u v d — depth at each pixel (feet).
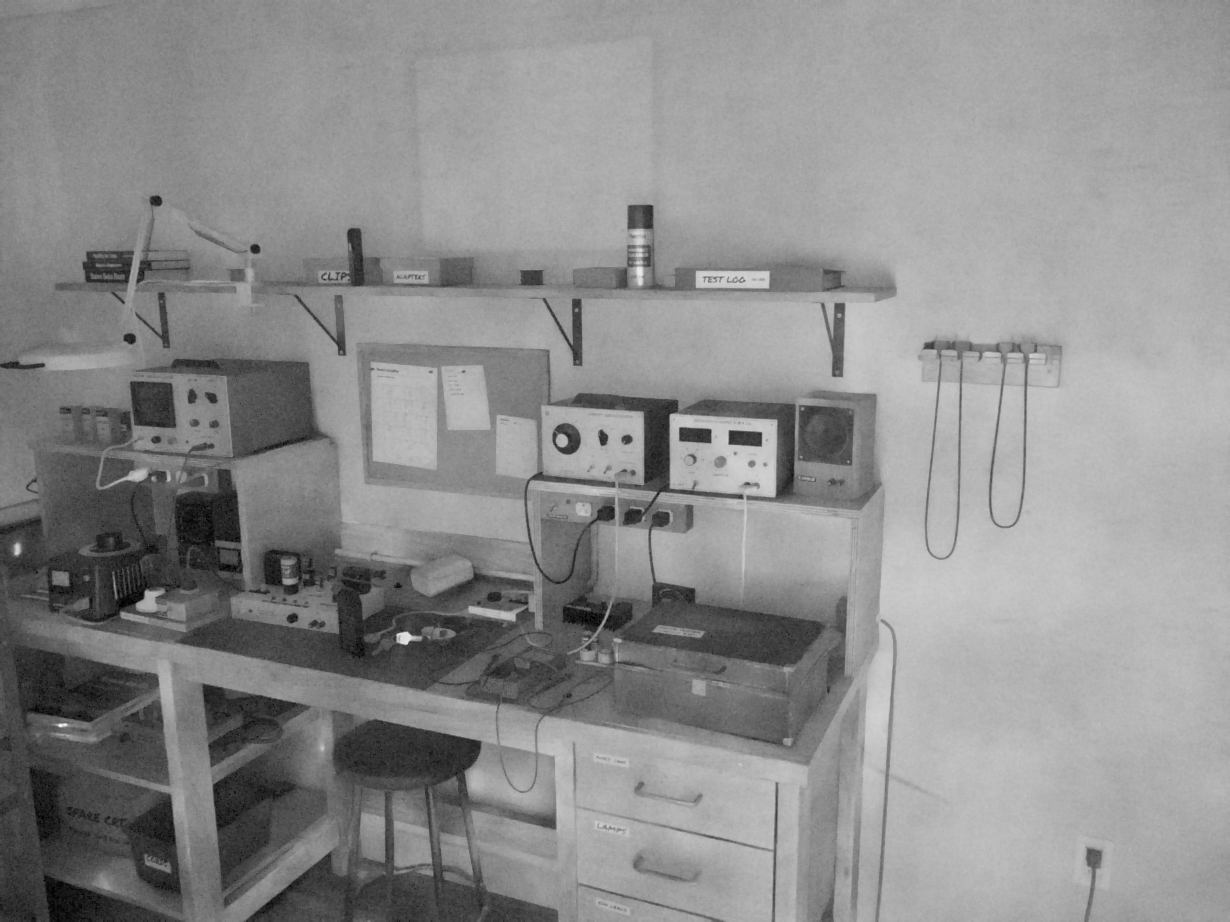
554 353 8.239
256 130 8.962
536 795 9.148
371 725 8.039
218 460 8.179
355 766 7.451
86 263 9.114
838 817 7.628
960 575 7.311
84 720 8.714
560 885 6.607
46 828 10.598
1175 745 6.963
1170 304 6.474
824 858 7.315
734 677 5.888
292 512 8.728
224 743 8.487
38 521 9.776
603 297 7.090
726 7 7.195
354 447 9.202
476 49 8.000
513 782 9.221
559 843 6.546
